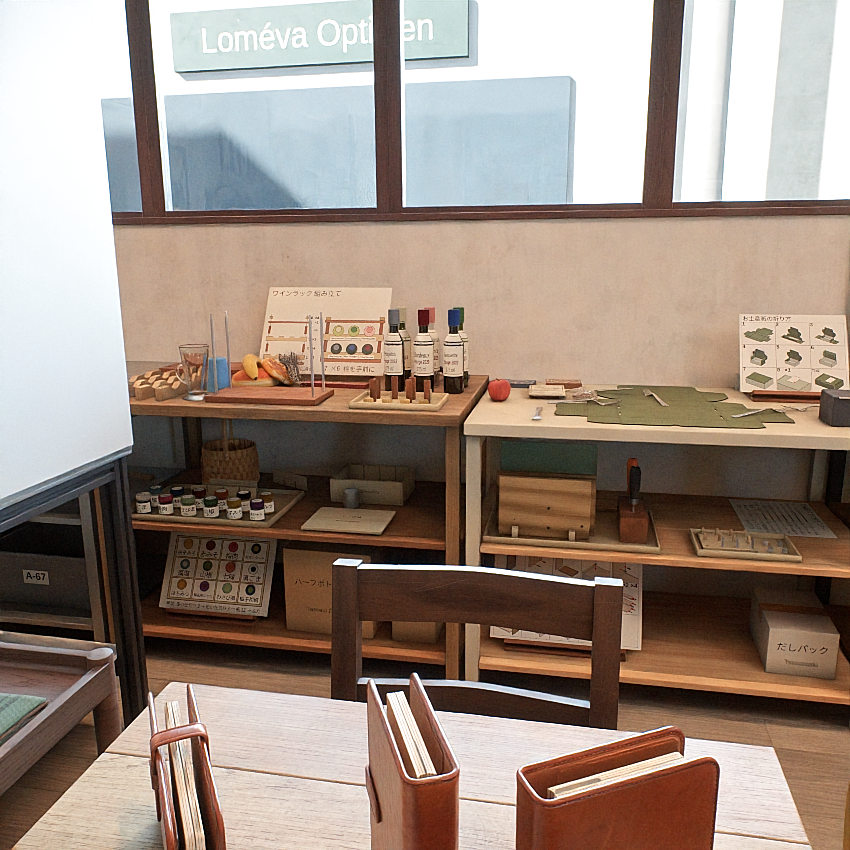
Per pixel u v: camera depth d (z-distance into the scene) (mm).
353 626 1020
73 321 1602
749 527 2163
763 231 2307
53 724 822
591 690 966
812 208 2257
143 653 1936
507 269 2478
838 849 1584
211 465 2534
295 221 2566
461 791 712
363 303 2491
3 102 1392
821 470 2366
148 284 2732
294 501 2380
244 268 2649
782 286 2330
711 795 474
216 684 2203
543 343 2508
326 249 2579
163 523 2230
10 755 760
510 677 2228
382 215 2505
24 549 2665
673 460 2510
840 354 2193
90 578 2307
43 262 1509
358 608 1027
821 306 2321
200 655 2362
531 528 2070
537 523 2064
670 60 2280
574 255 2428
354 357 2447
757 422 1916
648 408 2092
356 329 2471
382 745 512
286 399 2080
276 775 736
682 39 2263
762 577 2538
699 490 2515
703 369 2428
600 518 2232
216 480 2485
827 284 2305
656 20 2264
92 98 1630
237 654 2366
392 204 2533
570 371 2511
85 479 1703
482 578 1003
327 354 2466
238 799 703
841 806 1706
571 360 2502
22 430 1473
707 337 2405
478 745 778
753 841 650
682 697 2123
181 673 2262
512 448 2248
